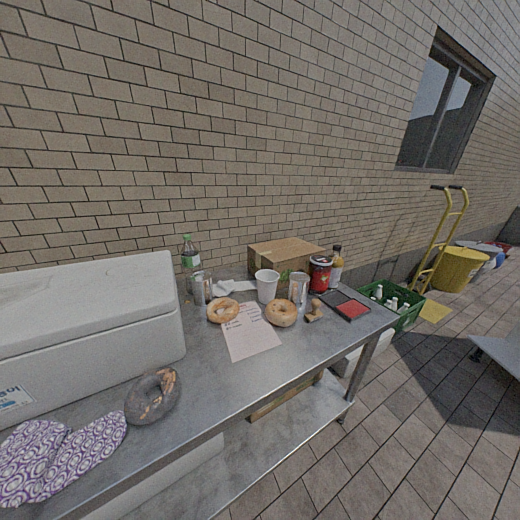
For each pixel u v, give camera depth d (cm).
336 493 69.0
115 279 44.3
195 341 49.2
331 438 83.8
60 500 24.6
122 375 38.2
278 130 78.8
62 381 32.8
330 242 125.1
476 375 111.8
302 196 98.6
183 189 70.4
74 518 24.7
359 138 101.7
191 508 54.4
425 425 88.6
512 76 153.3
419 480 72.2
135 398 33.4
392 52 90.4
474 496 68.6
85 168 55.7
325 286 67.3
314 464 76.1
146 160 61.8
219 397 36.5
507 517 64.4
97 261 54.0
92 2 45.1
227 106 66.7
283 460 64.5
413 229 177.2
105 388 37.5
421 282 184.5
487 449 80.8
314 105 82.1
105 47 48.7
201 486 58.3
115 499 47.9
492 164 207.7
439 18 95.7
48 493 24.8
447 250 190.3
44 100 47.4
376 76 91.4
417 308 140.9
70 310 33.7
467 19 105.1
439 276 198.8
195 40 56.2
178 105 60.2
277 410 77.9
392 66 93.5
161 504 55.0
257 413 72.3
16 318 31.6
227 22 58.0
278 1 61.9
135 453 28.9
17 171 49.8
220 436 61.0
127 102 54.5
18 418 31.9
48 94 47.3
